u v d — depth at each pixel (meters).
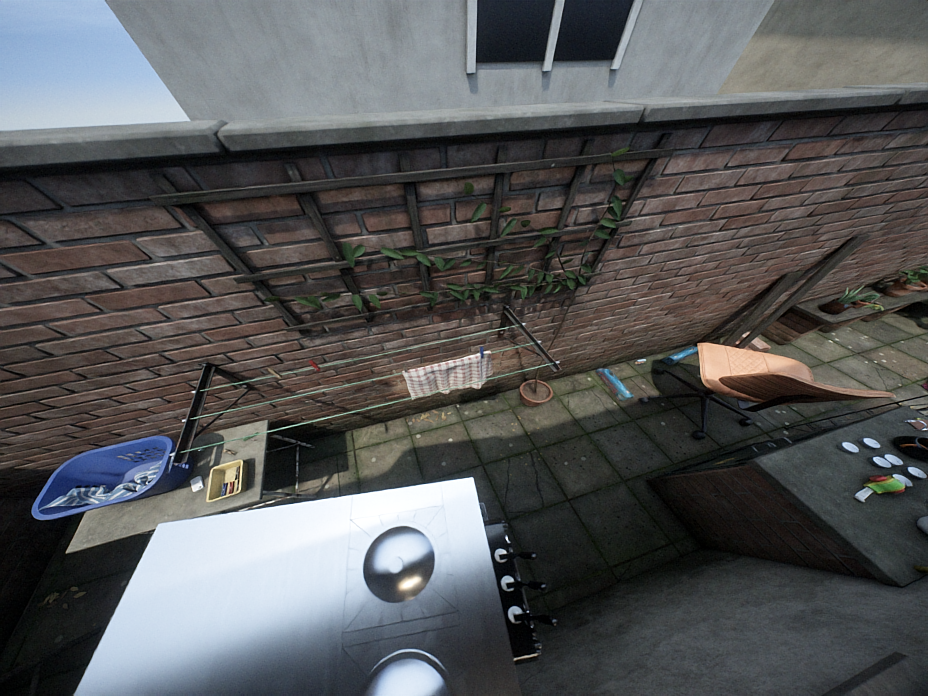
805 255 1.568
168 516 1.134
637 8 1.631
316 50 1.450
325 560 0.537
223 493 1.181
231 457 1.304
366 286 0.882
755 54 2.961
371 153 0.577
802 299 2.289
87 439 1.185
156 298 0.721
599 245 1.017
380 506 0.602
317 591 0.505
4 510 1.413
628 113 0.625
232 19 1.300
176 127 0.484
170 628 0.474
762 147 0.841
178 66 1.373
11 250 0.554
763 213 1.130
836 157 0.970
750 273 1.580
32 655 1.256
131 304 0.716
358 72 1.561
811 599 0.869
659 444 1.899
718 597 1.026
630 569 1.432
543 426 2.009
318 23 1.378
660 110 0.639
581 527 1.565
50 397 0.926
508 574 0.637
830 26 2.496
